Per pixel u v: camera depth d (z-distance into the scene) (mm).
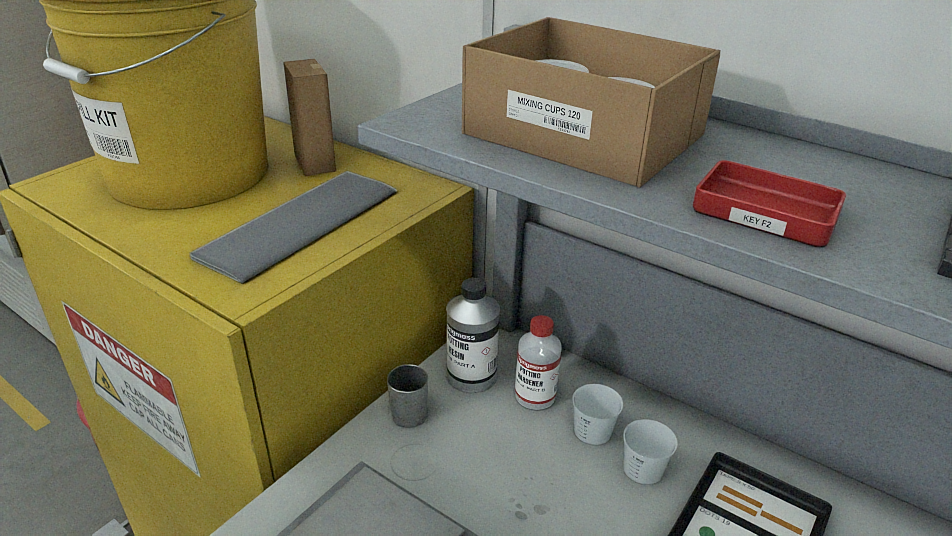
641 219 570
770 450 925
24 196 1027
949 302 476
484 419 963
